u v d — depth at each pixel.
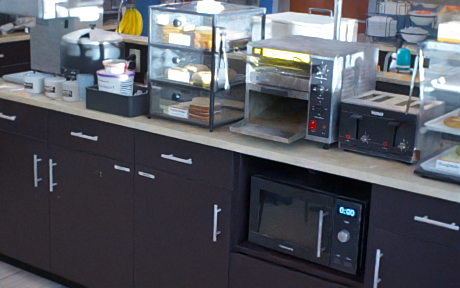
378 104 3.054
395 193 2.873
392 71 3.939
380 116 3.021
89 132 3.689
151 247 3.604
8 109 3.979
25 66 5.797
